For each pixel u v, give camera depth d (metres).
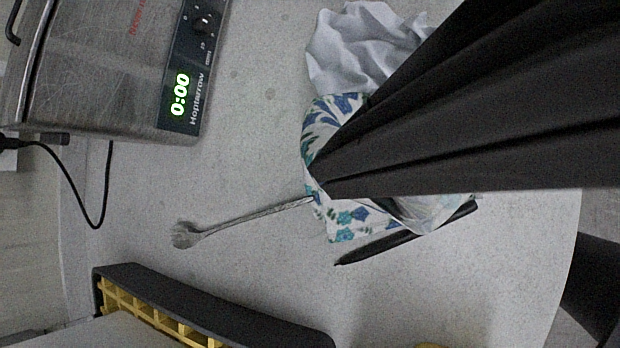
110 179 0.423
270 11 0.266
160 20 0.207
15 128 0.162
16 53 0.155
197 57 0.258
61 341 0.207
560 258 0.145
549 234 0.152
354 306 0.245
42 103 0.141
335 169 0.052
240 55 0.288
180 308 0.268
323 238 0.257
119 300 0.313
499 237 0.178
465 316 0.194
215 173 0.312
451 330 0.200
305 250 0.266
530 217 0.162
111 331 0.251
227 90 0.298
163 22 0.210
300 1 0.248
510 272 0.173
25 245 0.379
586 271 0.196
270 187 0.280
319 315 0.262
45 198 0.411
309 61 0.228
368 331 0.239
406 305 0.221
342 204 0.237
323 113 0.149
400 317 0.224
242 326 0.251
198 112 0.282
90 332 0.238
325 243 0.256
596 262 0.179
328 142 0.065
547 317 0.149
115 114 0.200
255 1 0.274
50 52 0.133
